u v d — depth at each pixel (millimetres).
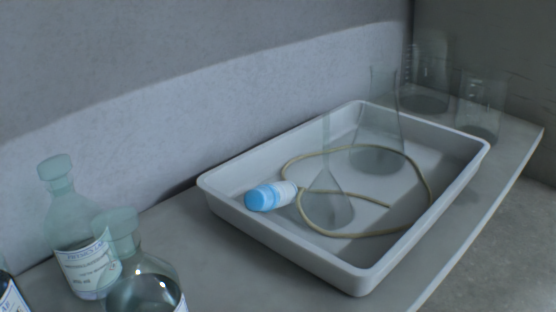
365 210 497
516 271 543
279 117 663
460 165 581
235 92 579
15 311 261
